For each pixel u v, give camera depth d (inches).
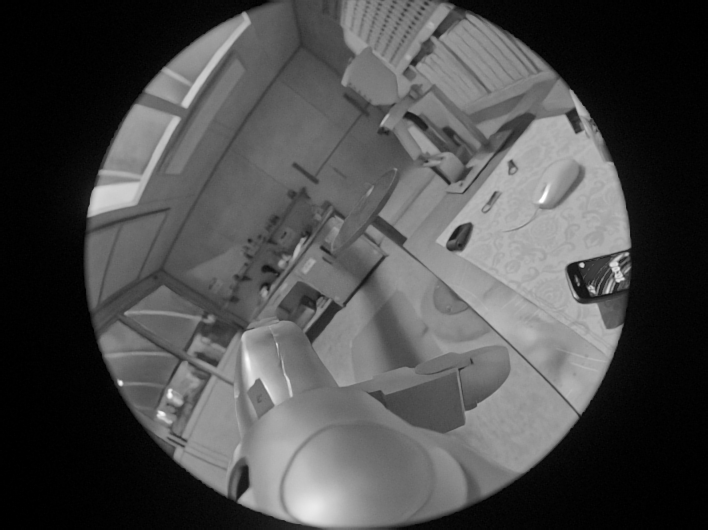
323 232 107.21
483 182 17.98
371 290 107.36
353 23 62.65
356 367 80.10
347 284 116.87
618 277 6.01
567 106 13.62
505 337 9.47
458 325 55.29
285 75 104.25
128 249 82.05
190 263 127.82
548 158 13.07
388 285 96.69
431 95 74.86
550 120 14.71
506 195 14.68
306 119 112.00
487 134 72.51
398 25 52.89
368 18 56.96
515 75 42.55
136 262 93.93
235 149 112.43
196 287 132.68
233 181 117.19
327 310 142.07
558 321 7.97
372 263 114.77
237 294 136.94
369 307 99.01
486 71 47.57
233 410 95.34
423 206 115.53
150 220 86.32
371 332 85.84
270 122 110.47
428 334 61.73
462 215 17.77
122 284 91.18
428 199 115.53
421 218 109.11
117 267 80.42
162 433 66.77
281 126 111.69
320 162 119.28
